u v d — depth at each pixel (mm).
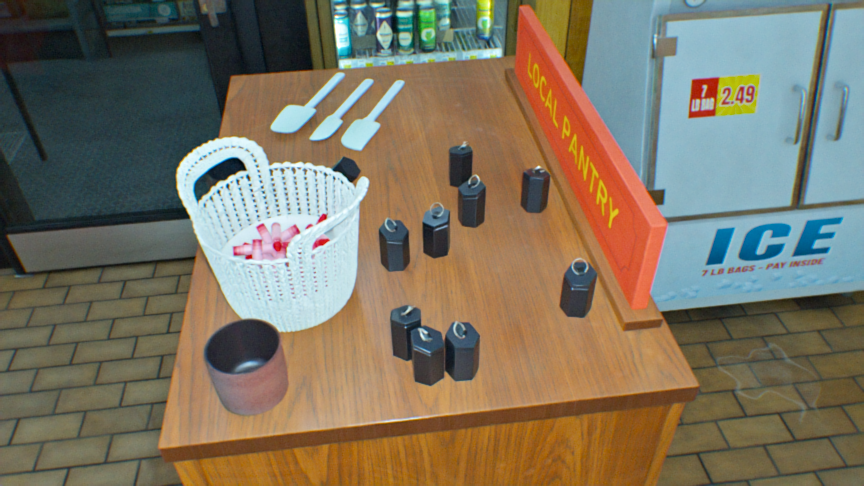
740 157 2011
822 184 2074
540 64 1170
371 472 845
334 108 1304
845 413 2135
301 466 819
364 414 773
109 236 2605
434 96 1332
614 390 792
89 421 2164
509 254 976
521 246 988
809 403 2166
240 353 804
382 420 766
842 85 1930
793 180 2058
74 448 2090
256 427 762
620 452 886
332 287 836
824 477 1971
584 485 928
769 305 2494
